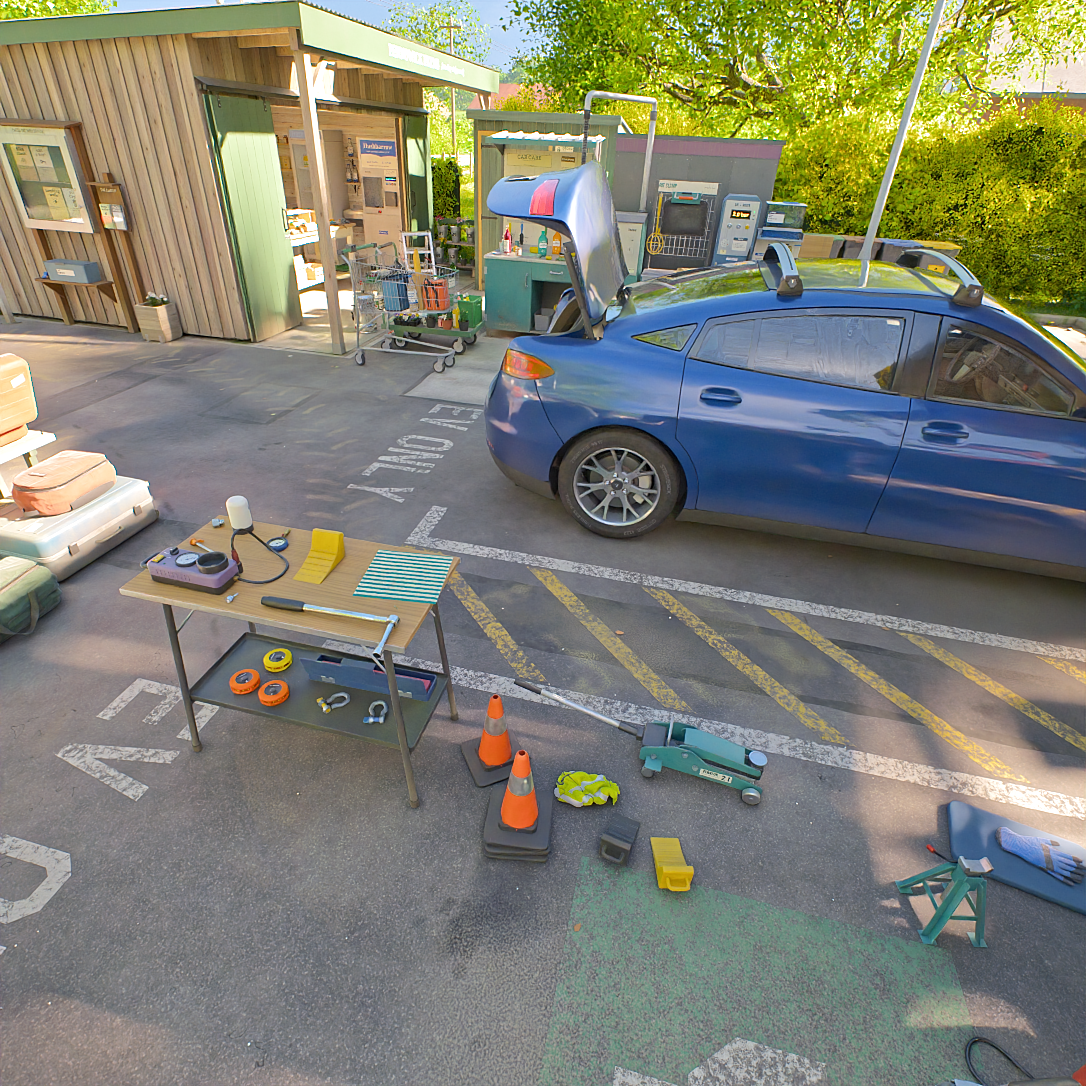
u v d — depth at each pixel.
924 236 9.343
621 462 3.432
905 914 1.913
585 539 3.648
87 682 2.566
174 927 1.798
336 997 1.669
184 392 5.377
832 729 2.516
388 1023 1.625
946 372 4.015
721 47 11.581
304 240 8.131
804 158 9.465
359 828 2.077
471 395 5.607
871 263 3.520
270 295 6.726
